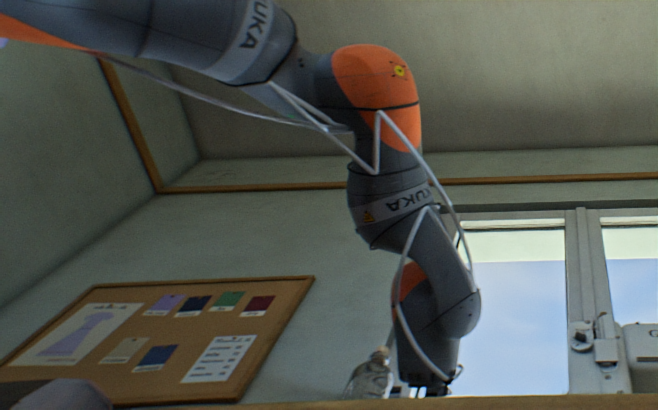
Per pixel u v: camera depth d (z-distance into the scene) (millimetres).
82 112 1852
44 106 1730
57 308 1586
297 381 1298
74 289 1656
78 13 653
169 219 1978
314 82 895
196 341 1417
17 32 647
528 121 2298
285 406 475
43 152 1721
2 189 1606
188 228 1919
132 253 1803
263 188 2122
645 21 2106
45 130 1730
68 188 1795
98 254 1809
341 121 909
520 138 2334
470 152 2356
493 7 2094
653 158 2227
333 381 1292
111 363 1372
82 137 1848
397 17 2119
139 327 1477
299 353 1375
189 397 1258
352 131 912
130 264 1750
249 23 750
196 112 2313
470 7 2096
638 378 744
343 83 874
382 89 871
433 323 916
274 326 1447
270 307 1514
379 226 912
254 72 783
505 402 465
